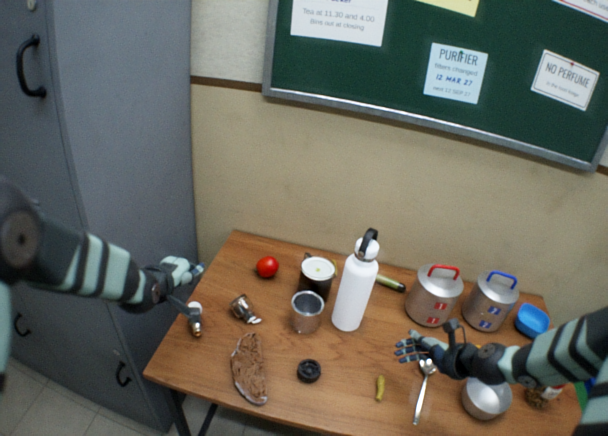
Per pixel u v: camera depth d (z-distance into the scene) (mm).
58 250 267
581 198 824
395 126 858
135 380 967
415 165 899
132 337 874
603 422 199
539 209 875
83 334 896
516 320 886
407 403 696
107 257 349
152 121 778
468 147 840
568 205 845
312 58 798
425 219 975
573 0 576
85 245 306
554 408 677
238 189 1060
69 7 440
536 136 764
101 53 549
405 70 765
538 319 907
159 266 554
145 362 968
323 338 827
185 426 886
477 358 499
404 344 690
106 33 544
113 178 684
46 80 480
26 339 1087
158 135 819
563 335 370
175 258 640
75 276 291
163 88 786
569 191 825
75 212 624
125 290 402
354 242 1070
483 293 840
